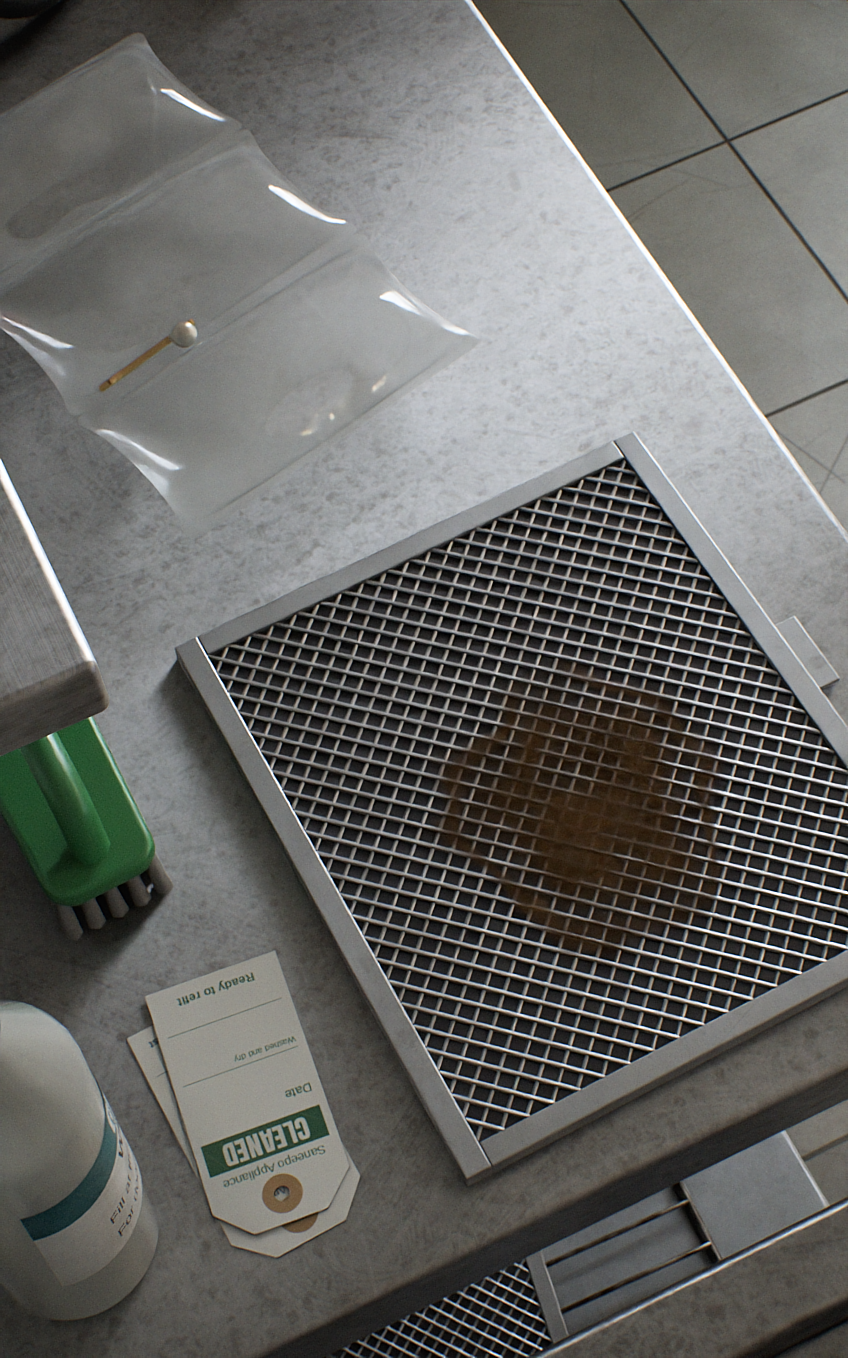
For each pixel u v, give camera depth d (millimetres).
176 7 1409
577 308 1266
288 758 1129
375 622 1166
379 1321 1020
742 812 1095
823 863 1080
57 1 1409
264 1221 1019
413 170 1327
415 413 1239
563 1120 1023
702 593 1158
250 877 1106
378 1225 1015
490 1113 1031
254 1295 1004
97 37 1402
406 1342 1626
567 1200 1015
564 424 1227
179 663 1171
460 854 1095
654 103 2577
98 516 1221
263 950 1087
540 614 1161
